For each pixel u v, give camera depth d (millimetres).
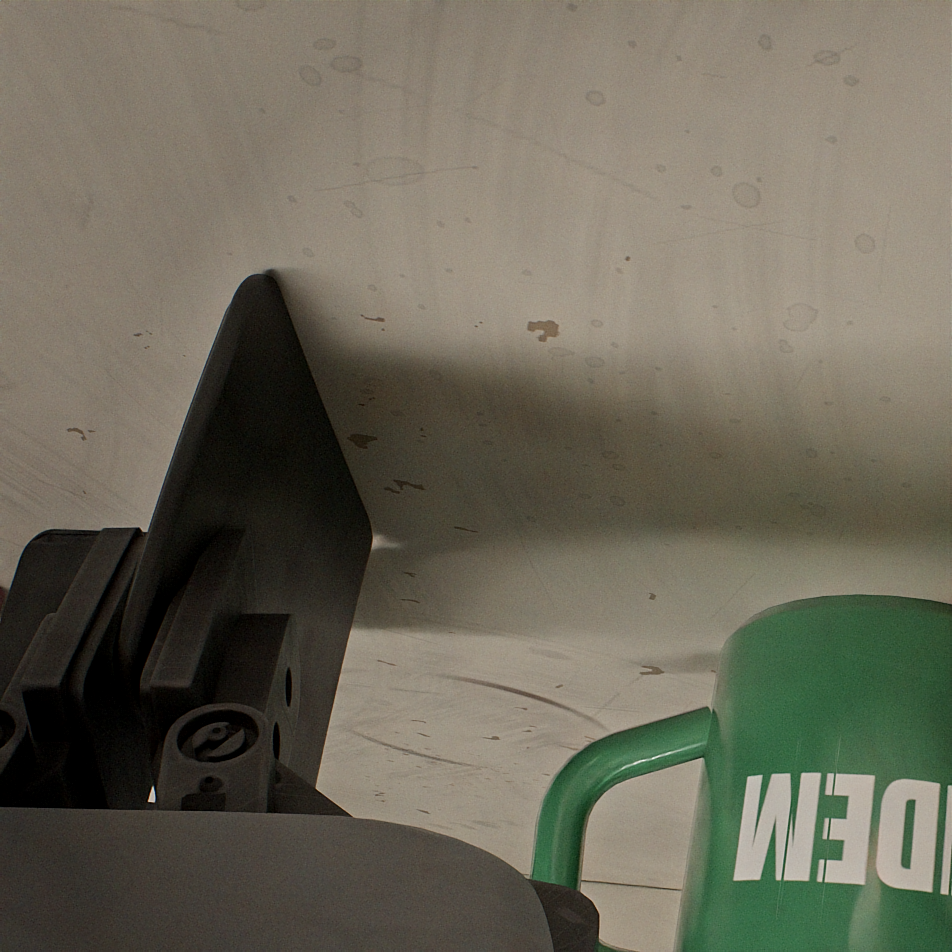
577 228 139
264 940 81
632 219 137
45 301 154
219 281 151
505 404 181
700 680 300
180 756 115
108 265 146
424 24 107
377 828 93
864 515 207
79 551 234
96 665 124
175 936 79
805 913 216
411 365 171
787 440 185
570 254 144
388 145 125
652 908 631
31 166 125
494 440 192
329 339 165
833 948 213
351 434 192
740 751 237
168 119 119
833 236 138
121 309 157
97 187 130
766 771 230
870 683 229
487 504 215
